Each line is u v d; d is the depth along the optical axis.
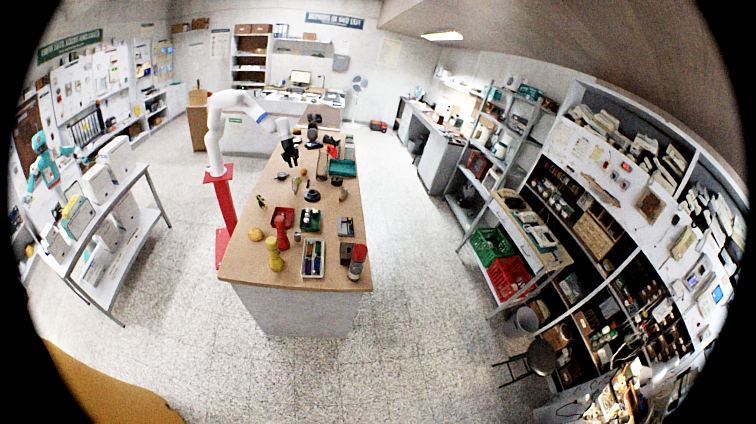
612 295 0.808
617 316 0.783
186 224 1.664
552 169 1.608
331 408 0.870
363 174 3.176
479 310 1.679
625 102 0.801
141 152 2.285
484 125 2.818
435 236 2.411
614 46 0.515
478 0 0.982
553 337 1.180
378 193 2.866
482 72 2.834
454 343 1.393
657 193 0.583
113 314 0.635
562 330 1.168
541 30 0.973
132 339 0.619
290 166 1.182
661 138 0.600
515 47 1.759
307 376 1.018
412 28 2.839
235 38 3.147
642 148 0.730
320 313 0.967
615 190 0.926
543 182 1.759
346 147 1.534
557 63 1.488
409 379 1.122
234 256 0.755
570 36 0.787
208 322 1.072
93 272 0.594
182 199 1.891
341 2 3.278
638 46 0.339
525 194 1.947
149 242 1.319
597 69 0.956
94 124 1.333
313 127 1.858
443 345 1.372
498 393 1.013
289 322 1.028
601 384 0.483
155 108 2.704
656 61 0.292
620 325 0.722
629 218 0.793
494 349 1.352
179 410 0.450
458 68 3.500
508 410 0.872
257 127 2.647
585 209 1.325
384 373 1.141
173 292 1.110
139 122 2.406
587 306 1.082
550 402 0.771
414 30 2.979
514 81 1.895
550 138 1.543
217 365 0.857
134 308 0.809
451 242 2.379
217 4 2.649
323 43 3.763
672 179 0.470
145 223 1.237
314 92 3.883
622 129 0.955
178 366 0.703
